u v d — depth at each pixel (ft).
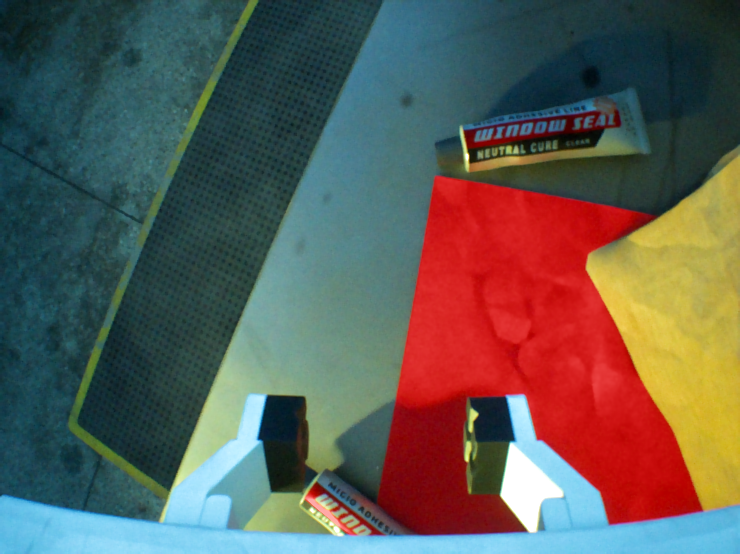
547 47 1.064
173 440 4.140
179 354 4.219
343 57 4.310
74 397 4.375
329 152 1.110
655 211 0.990
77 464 4.297
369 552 0.336
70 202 4.620
